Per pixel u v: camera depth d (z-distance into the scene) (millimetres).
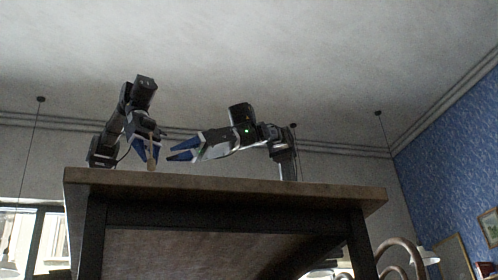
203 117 5509
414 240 5848
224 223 786
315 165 6087
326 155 6245
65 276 1235
